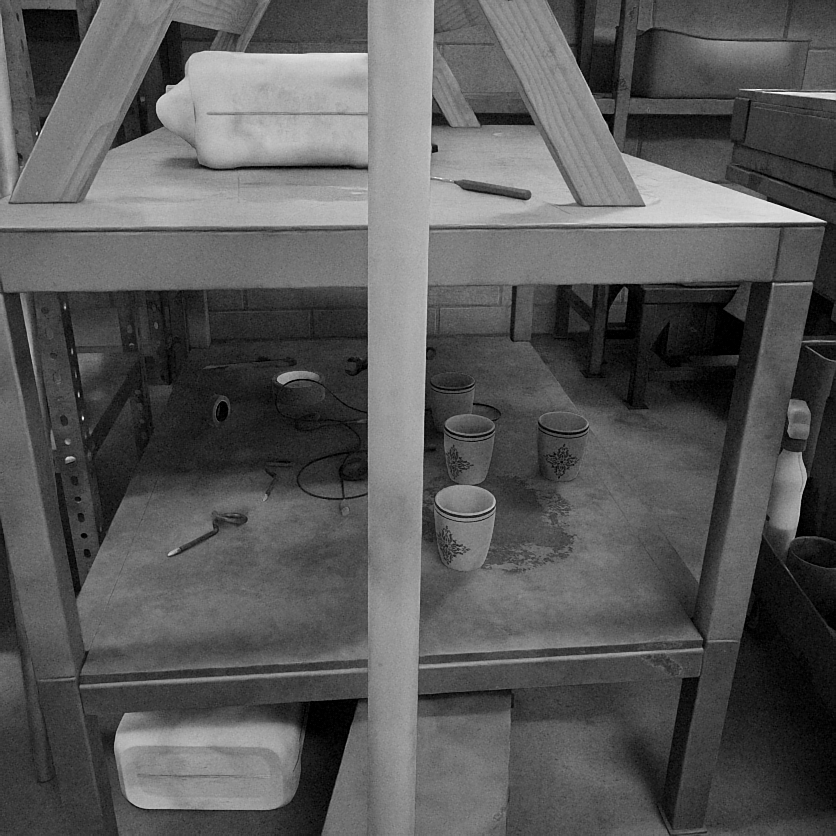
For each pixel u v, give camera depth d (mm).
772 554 1181
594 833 1016
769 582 1190
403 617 510
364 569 1020
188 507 1153
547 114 745
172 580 994
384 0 396
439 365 1693
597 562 1040
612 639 903
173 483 1217
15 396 715
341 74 962
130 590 974
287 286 701
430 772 836
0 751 1123
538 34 718
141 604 950
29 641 814
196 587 981
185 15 875
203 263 686
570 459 1214
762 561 1215
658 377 2224
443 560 1025
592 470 1272
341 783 822
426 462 1290
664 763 1118
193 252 682
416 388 464
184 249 680
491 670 887
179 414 1449
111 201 778
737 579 873
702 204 804
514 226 700
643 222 712
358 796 808
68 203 765
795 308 757
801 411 1231
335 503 1169
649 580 1006
